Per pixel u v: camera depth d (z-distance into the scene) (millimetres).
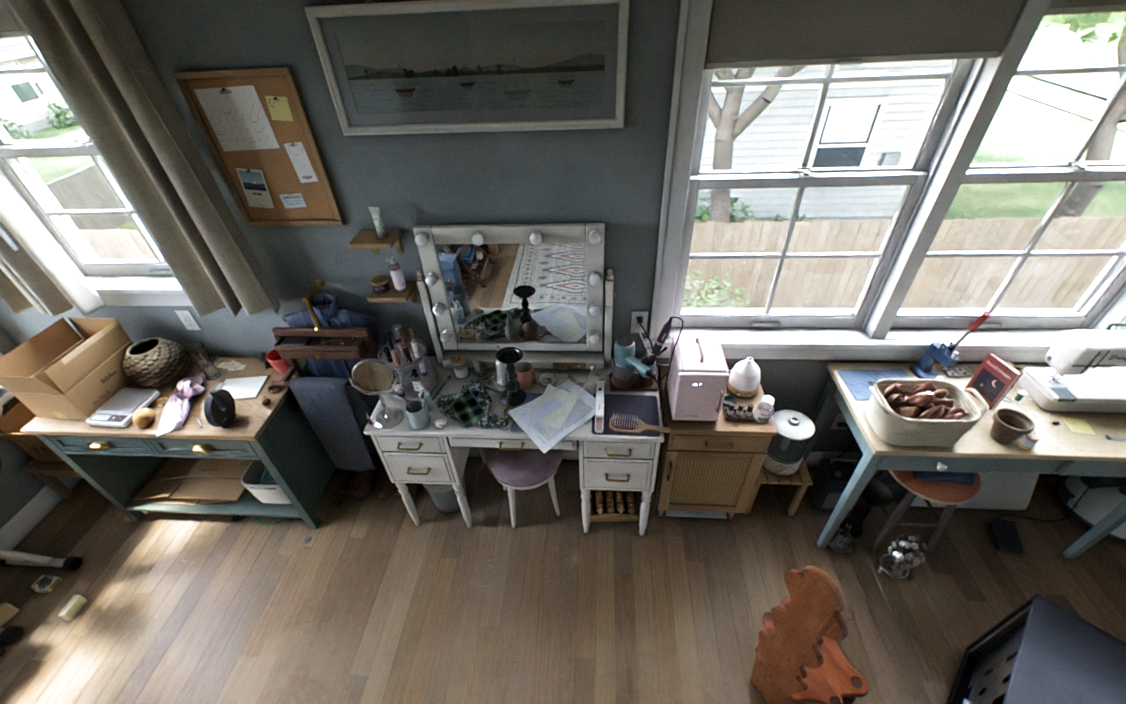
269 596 2224
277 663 2008
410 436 1982
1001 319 2056
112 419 2053
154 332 2369
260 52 1546
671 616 2073
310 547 2402
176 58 1576
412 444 2010
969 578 2133
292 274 2087
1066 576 2119
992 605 2044
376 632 2082
